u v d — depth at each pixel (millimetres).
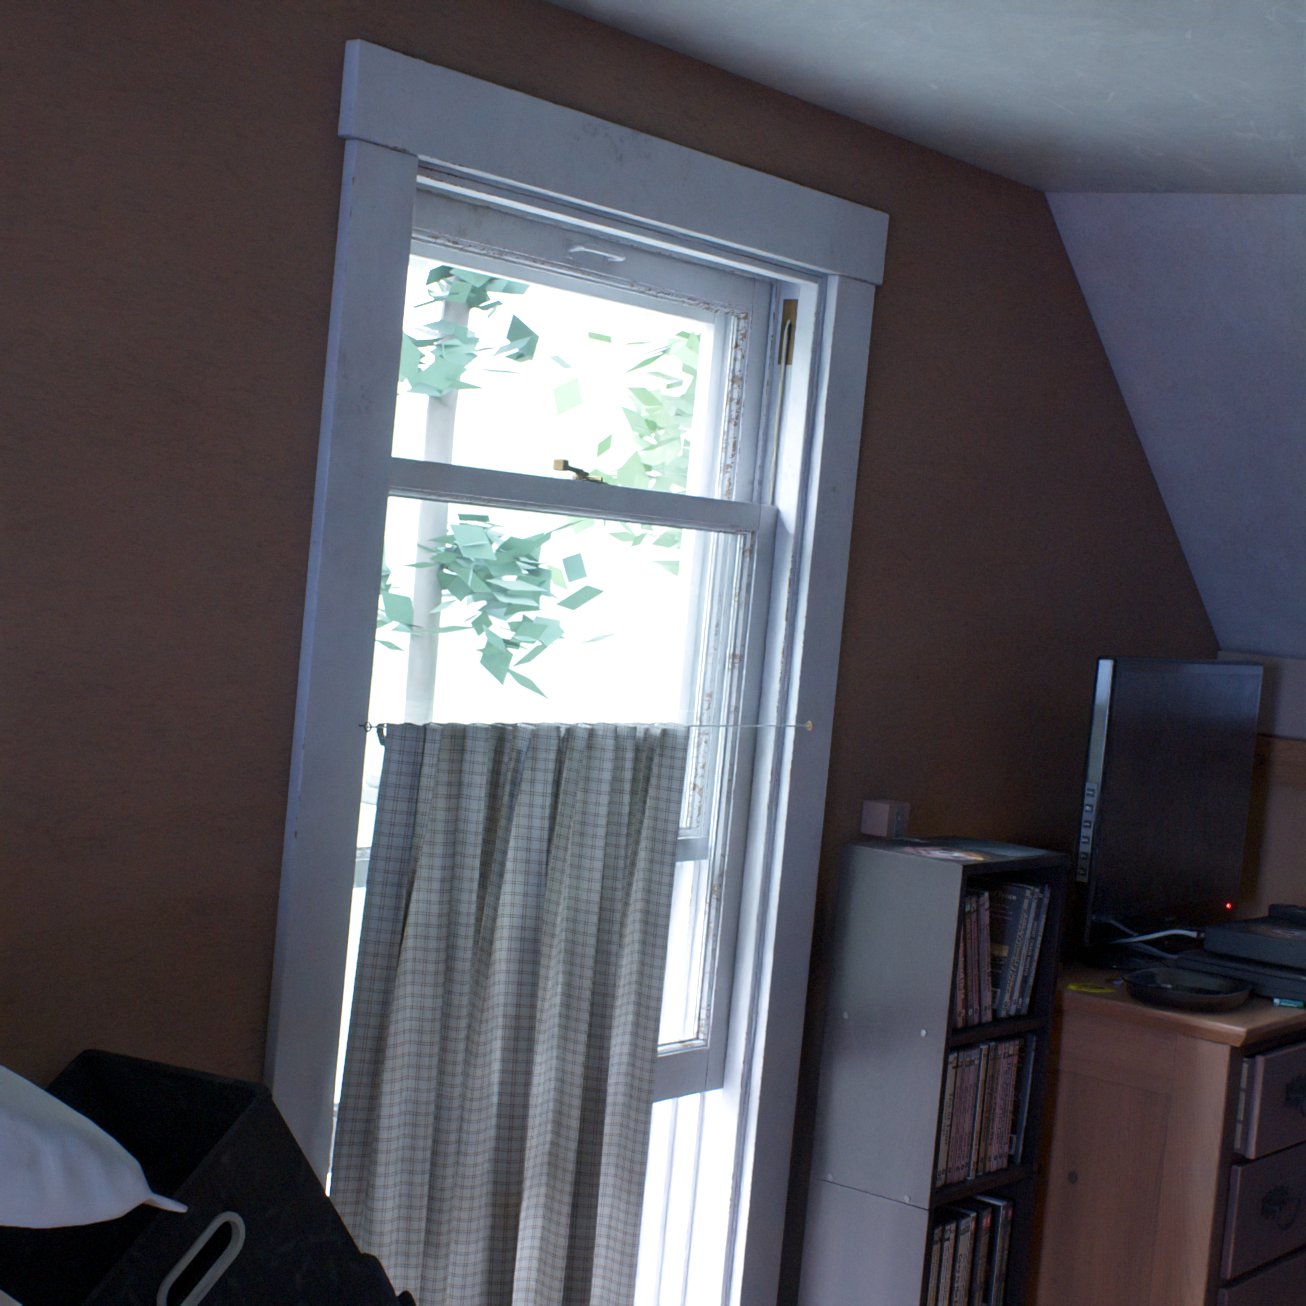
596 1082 2806
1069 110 2970
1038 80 2812
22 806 2174
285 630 2417
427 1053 2562
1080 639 3841
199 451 2301
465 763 2577
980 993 3222
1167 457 3943
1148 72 2714
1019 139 3192
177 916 2339
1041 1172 3442
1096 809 3479
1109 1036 3373
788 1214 3302
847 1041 3209
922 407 3374
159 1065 2164
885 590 3343
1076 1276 3403
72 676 2205
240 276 2321
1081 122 3038
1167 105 2885
